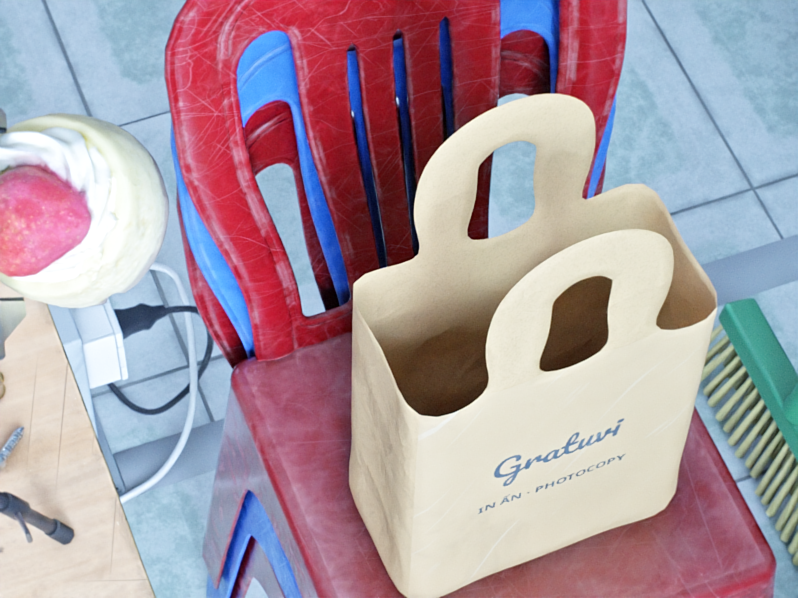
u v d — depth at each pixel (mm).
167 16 2470
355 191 1647
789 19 2491
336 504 1645
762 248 2321
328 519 1637
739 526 1642
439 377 1592
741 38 2475
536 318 1361
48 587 1151
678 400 1517
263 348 1700
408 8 1564
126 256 938
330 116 1598
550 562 1626
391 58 1586
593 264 1339
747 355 2132
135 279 958
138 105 2403
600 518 1617
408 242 1693
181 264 2294
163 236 958
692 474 1665
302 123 1612
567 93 1657
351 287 1699
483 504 1528
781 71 2451
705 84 2439
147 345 2241
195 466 2164
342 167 1630
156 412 2180
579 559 1628
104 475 1186
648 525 1643
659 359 1466
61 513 1174
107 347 1988
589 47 1631
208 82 1526
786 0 2506
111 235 927
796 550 2118
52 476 1185
